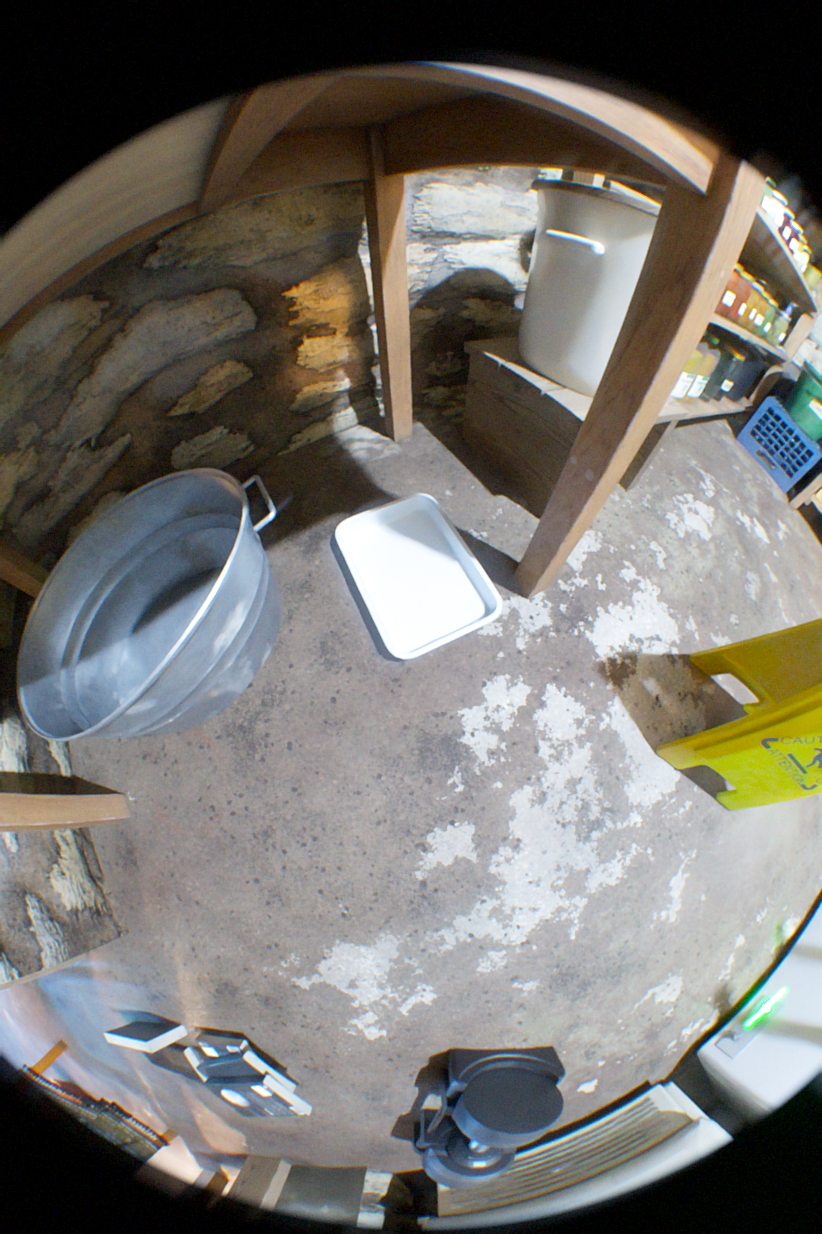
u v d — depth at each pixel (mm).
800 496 683
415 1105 245
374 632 580
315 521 662
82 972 284
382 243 281
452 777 502
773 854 397
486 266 447
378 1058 309
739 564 639
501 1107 168
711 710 521
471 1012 354
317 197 199
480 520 657
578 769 500
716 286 80
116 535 440
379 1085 274
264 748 516
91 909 313
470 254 408
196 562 598
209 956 377
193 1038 279
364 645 573
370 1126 202
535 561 507
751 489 754
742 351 537
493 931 414
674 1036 256
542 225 205
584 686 545
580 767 501
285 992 363
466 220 314
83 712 418
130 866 425
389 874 452
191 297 286
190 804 479
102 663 512
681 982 324
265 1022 330
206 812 476
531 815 479
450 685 549
